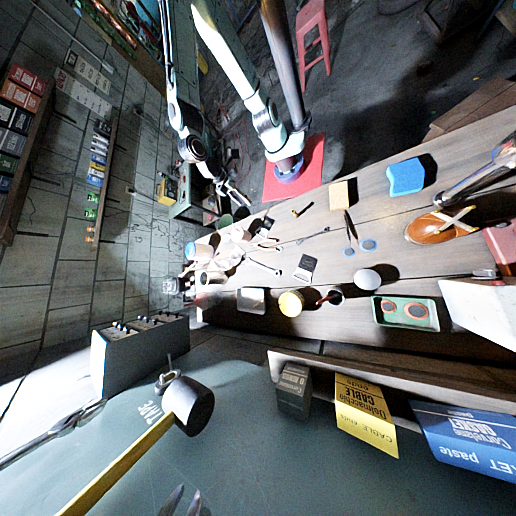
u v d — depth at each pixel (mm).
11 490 164
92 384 380
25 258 740
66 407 307
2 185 651
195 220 1876
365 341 380
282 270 551
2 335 643
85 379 407
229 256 734
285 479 150
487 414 144
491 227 269
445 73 888
